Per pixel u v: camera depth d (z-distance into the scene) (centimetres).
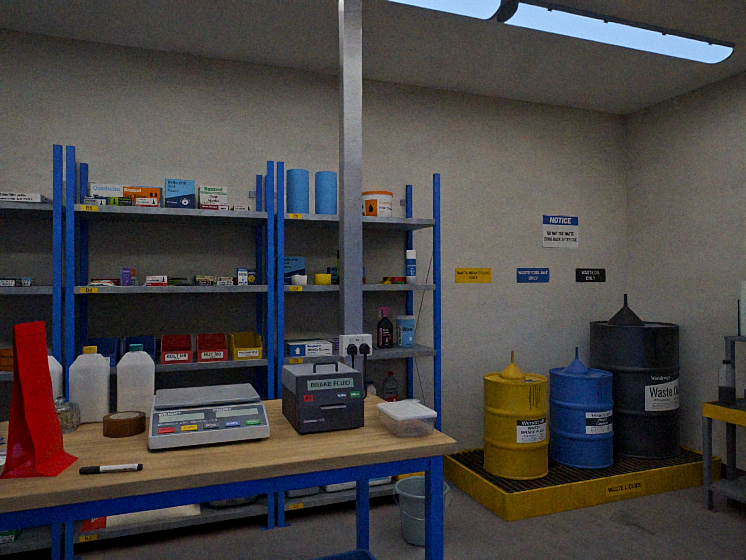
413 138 368.9
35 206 250.9
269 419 169.8
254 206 330.3
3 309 283.5
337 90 350.1
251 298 329.0
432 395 371.6
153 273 309.5
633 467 338.3
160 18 274.0
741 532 281.9
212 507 287.1
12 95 286.1
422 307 369.7
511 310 395.2
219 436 142.0
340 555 184.8
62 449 133.0
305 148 342.1
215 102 322.9
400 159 365.3
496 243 391.4
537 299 403.5
